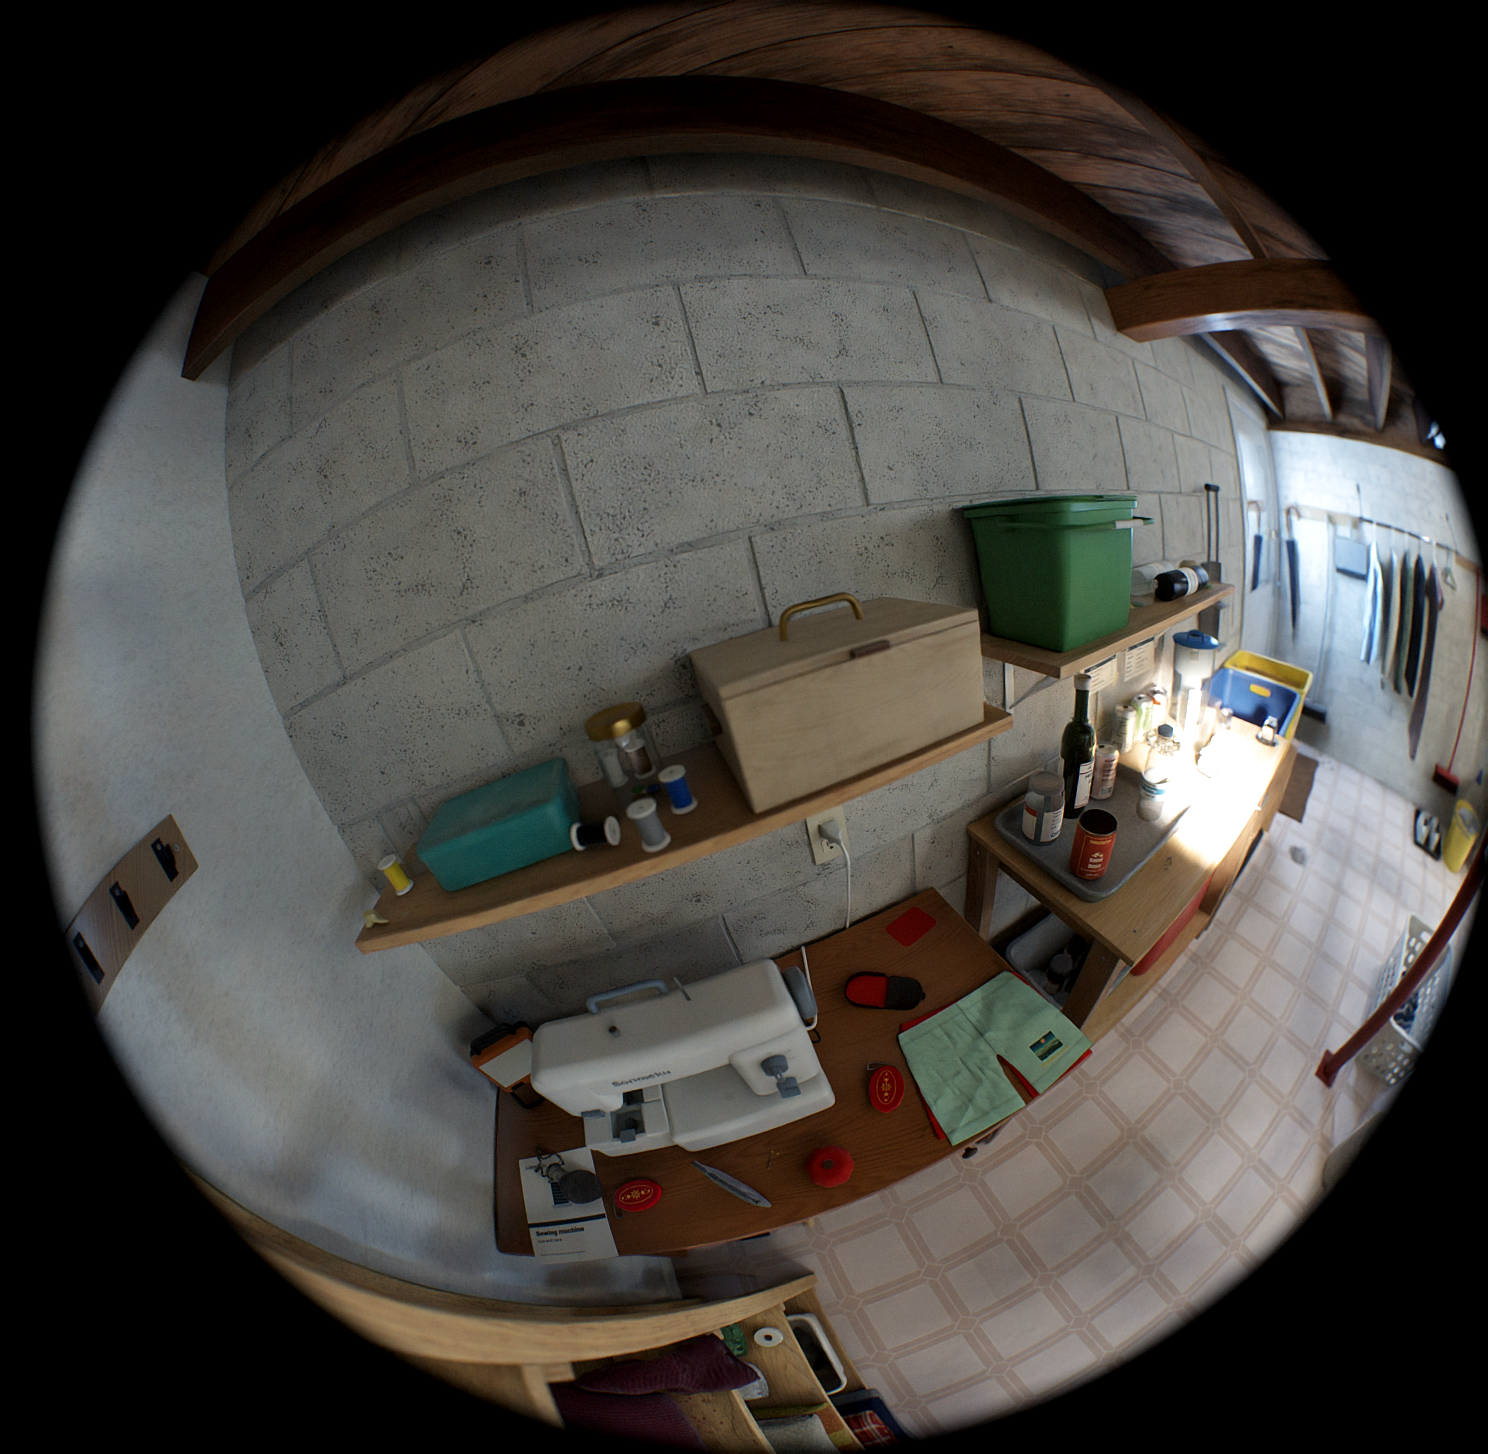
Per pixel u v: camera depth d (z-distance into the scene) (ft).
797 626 1.792
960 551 2.144
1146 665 3.075
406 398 1.128
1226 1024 2.157
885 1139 1.410
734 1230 1.080
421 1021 1.595
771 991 1.500
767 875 2.449
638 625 1.805
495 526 1.480
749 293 1.404
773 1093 1.570
